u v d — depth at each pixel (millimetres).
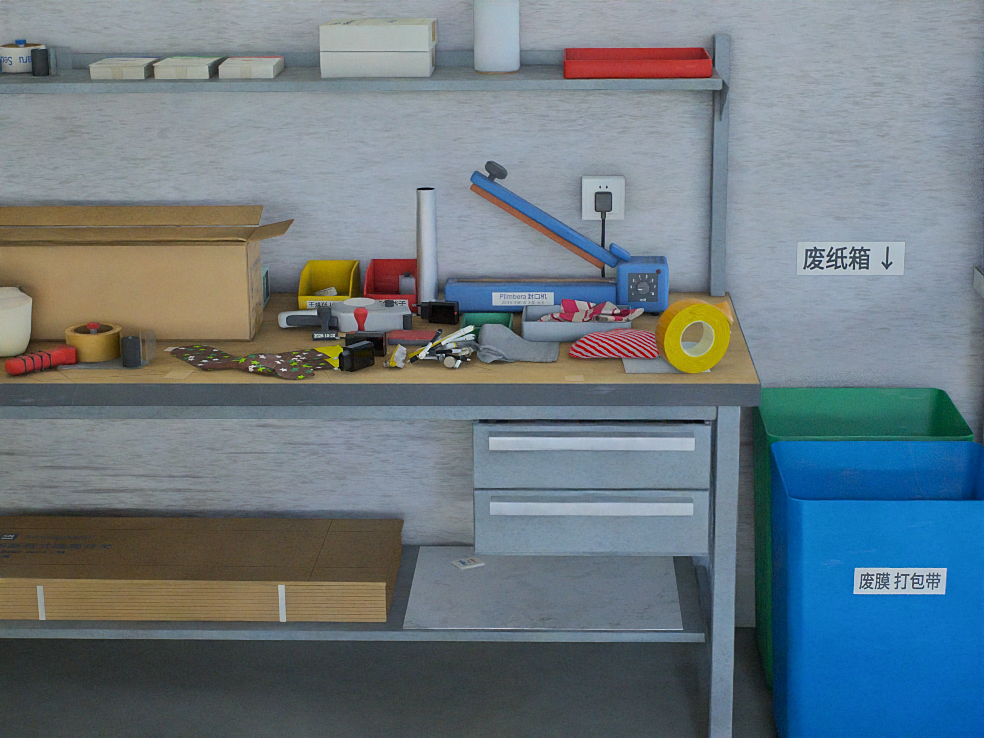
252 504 4083
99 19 3816
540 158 3860
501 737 3619
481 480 3343
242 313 3545
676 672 3894
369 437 4033
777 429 3962
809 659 3358
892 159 3834
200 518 3969
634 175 3862
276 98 3846
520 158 3861
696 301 3299
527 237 3904
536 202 3884
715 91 3766
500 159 3863
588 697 3785
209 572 3674
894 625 3332
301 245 3926
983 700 3371
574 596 3767
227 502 4084
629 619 3653
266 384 3281
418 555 3993
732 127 3829
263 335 3606
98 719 3708
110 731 3658
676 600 3742
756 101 3813
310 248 3927
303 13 3798
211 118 3862
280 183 3893
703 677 3870
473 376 3314
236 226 3920
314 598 3651
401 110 3844
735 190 3863
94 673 3916
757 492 3878
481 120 3843
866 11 3757
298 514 4085
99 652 4018
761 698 3772
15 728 3673
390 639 3619
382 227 3910
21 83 3601
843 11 3759
